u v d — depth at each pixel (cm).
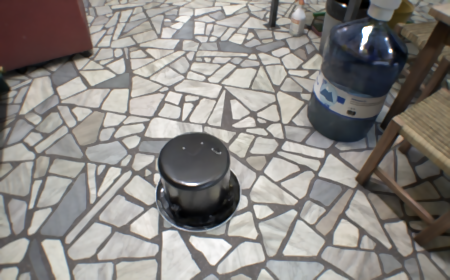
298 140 106.0
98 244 77.5
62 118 110.2
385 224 83.9
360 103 91.3
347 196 90.5
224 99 119.9
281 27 164.2
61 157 97.4
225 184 78.4
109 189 89.8
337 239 80.7
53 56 129.6
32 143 101.0
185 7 179.1
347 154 102.2
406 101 97.0
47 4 113.1
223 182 76.0
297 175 95.7
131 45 147.0
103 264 73.8
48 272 71.4
